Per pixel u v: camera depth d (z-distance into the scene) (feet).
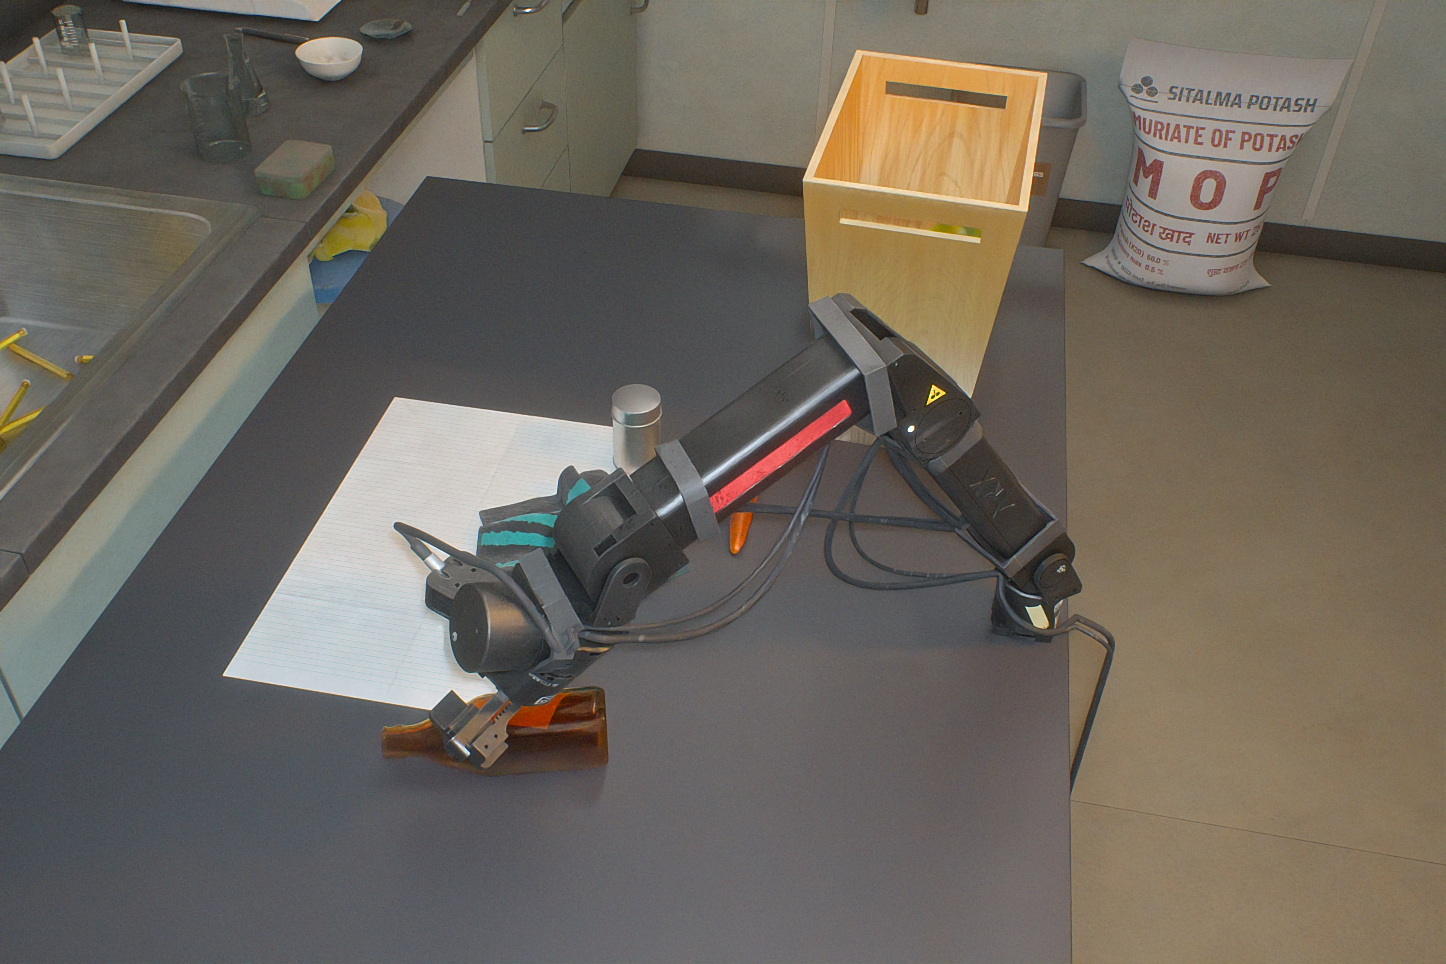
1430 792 7.052
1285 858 6.721
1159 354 10.020
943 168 4.965
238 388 5.402
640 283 5.656
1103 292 10.648
